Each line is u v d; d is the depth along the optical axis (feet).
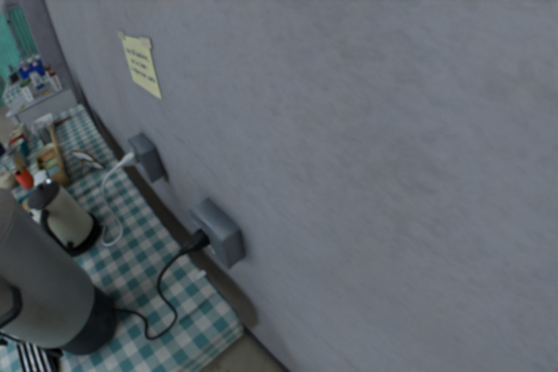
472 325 0.527
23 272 1.011
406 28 0.342
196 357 1.887
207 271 3.472
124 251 2.426
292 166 0.774
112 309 1.890
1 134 9.329
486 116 0.321
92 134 4.007
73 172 3.306
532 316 0.381
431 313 0.630
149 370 1.670
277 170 0.846
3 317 0.829
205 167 1.333
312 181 0.741
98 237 2.534
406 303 0.694
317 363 1.901
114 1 1.141
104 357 1.697
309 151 0.683
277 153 0.796
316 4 0.429
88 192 3.014
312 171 0.718
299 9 0.461
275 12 0.507
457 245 0.473
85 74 3.617
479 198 0.392
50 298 1.186
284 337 2.210
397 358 0.900
